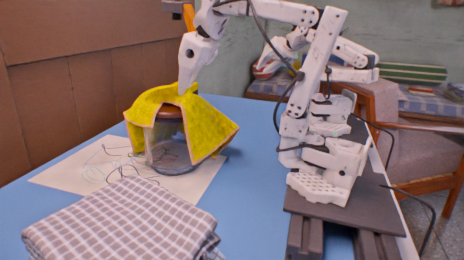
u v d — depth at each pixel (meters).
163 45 1.073
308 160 0.420
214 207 0.448
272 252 0.370
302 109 0.380
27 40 0.571
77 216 0.319
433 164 1.472
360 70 0.522
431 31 2.533
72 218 0.317
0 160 0.556
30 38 0.576
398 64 2.561
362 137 0.604
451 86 2.214
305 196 0.399
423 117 2.117
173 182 0.507
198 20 0.408
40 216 0.415
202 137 0.500
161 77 1.095
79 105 0.734
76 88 0.716
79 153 0.591
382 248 0.337
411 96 2.237
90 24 0.716
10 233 0.383
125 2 0.826
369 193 0.418
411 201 1.730
